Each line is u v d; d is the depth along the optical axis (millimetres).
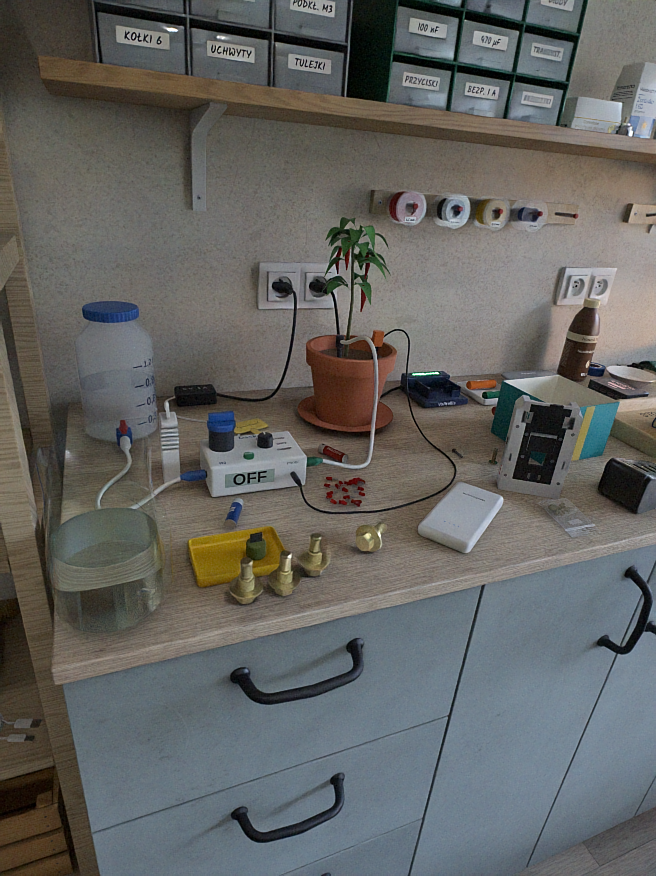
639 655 868
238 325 1003
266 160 899
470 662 698
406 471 814
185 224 897
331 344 971
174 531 641
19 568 644
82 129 792
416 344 1163
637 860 1186
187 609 531
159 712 535
